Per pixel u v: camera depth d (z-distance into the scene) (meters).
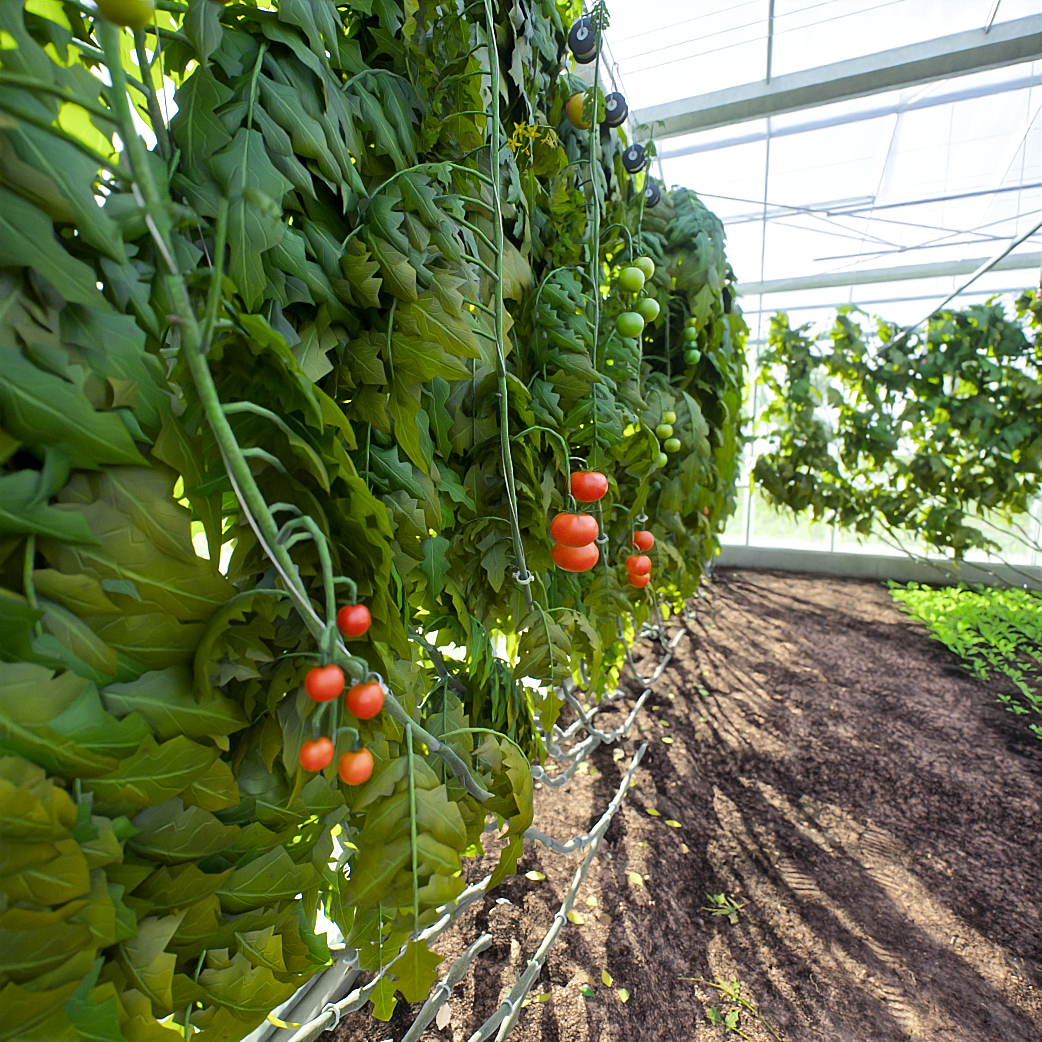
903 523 4.979
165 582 0.469
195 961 0.579
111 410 0.430
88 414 0.405
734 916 1.541
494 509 1.059
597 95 1.185
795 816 1.969
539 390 1.134
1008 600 4.191
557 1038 1.135
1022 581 4.867
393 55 0.789
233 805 0.557
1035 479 4.432
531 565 1.119
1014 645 3.505
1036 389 4.297
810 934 1.488
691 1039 1.218
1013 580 4.891
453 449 0.970
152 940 0.501
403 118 0.744
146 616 0.467
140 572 0.453
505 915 1.400
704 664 3.131
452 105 0.775
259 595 0.496
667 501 2.226
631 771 1.941
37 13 0.396
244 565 0.536
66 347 0.400
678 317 2.228
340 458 0.565
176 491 0.752
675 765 2.144
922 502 4.952
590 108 1.212
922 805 2.001
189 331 0.369
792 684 2.845
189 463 0.484
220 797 0.541
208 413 0.389
